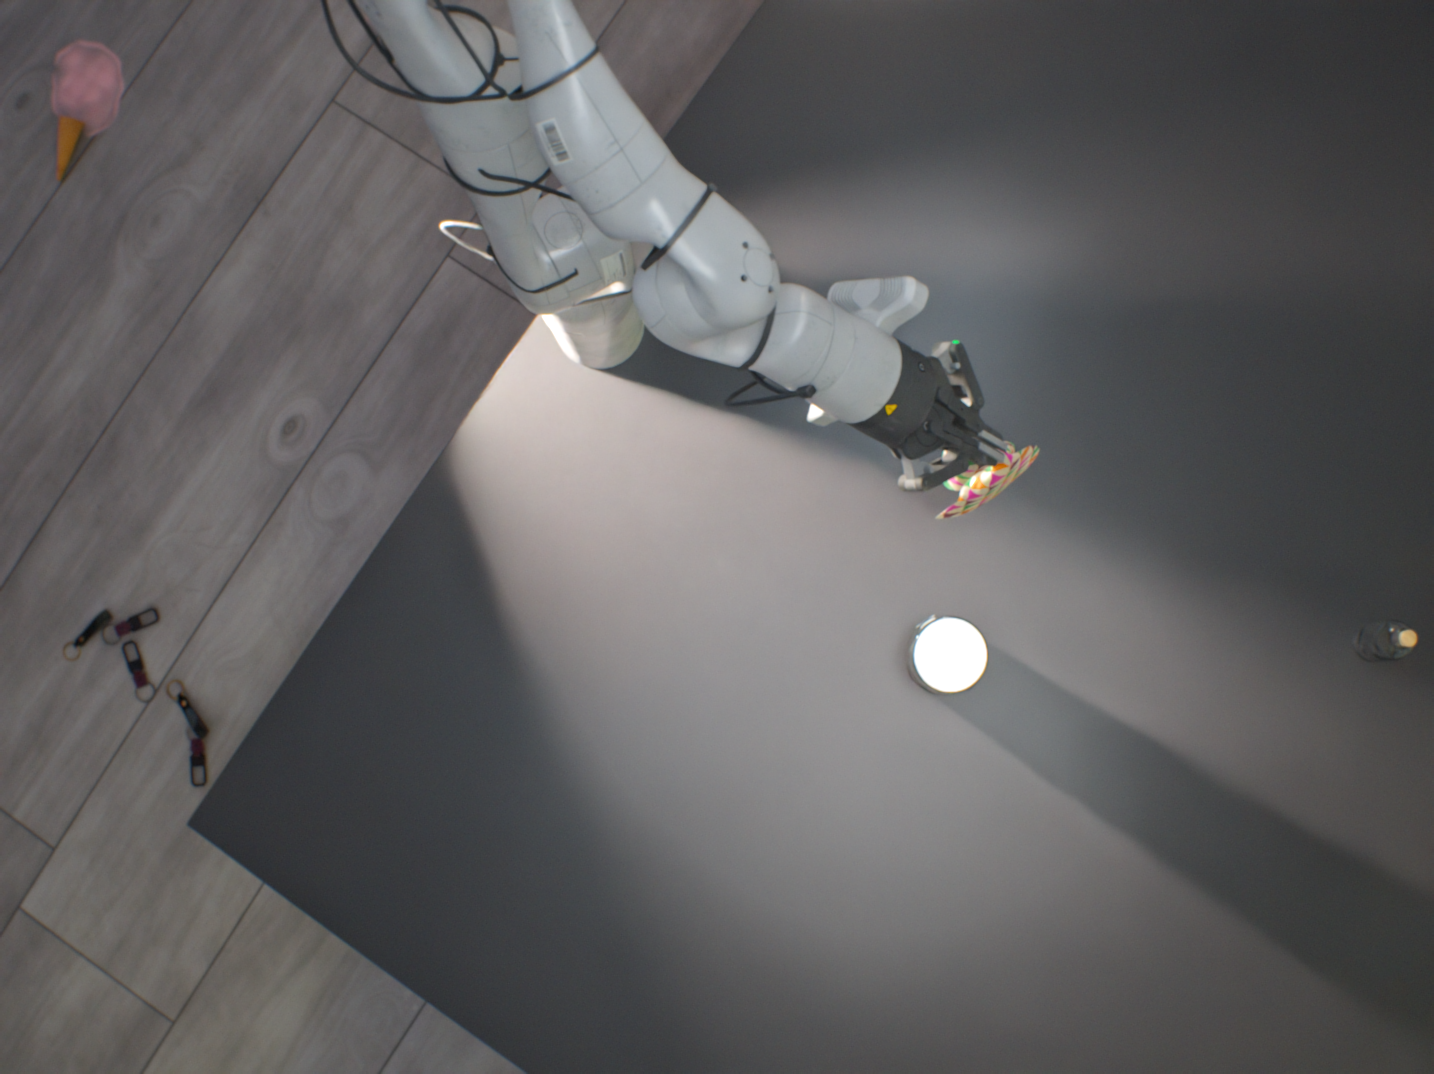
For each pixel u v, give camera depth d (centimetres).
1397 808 160.4
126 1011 238.0
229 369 248.8
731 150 167.8
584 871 159.7
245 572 245.3
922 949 158.9
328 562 245.5
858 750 161.1
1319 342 165.6
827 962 158.8
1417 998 158.2
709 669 161.9
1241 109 168.4
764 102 168.4
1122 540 163.4
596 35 254.7
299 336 249.4
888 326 121.8
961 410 128.6
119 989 238.3
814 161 167.7
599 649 162.2
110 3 255.6
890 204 167.2
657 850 160.0
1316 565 163.1
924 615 162.5
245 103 253.6
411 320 249.6
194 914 239.6
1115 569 163.0
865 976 158.6
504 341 249.3
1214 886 159.6
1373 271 166.5
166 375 248.7
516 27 102.7
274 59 254.4
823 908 159.4
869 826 160.2
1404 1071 157.4
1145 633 162.3
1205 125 168.2
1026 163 167.7
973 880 159.7
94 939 239.1
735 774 160.8
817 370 116.5
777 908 159.4
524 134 115.0
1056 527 163.5
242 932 239.4
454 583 162.9
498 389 165.0
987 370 165.3
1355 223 167.1
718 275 107.1
